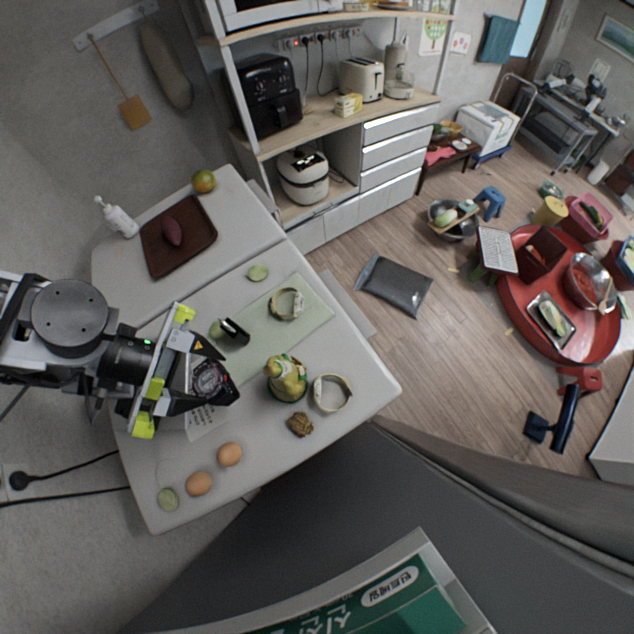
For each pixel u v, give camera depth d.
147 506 0.349
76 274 0.676
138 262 0.583
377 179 1.354
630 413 0.814
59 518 0.255
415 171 1.484
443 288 1.478
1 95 0.297
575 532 0.088
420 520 0.228
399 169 1.376
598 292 1.277
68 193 0.776
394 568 0.125
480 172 1.903
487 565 0.117
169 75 0.637
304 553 0.292
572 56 1.192
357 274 1.579
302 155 1.143
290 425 0.377
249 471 0.368
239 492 0.357
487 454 0.263
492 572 0.108
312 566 0.248
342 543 0.271
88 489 0.358
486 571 0.112
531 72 1.533
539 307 1.315
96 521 0.324
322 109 0.984
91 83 0.525
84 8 0.275
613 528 0.064
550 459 0.994
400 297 1.424
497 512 0.172
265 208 0.610
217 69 0.747
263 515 0.598
